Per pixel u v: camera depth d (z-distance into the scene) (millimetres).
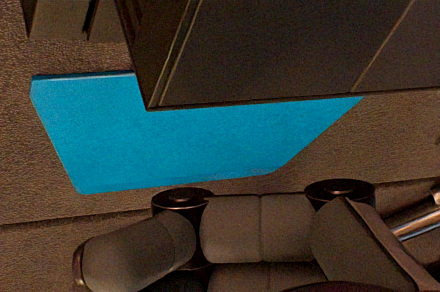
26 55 306
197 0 196
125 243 178
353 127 414
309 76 236
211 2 198
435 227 504
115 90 333
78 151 362
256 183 436
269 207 191
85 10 266
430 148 456
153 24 217
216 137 383
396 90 255
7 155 355
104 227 432
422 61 245
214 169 407
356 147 433
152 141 371
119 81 329
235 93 232
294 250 191
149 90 224
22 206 393
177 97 226
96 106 339
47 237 424
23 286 463
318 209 189
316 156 429
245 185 435
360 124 414
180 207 191
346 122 408
